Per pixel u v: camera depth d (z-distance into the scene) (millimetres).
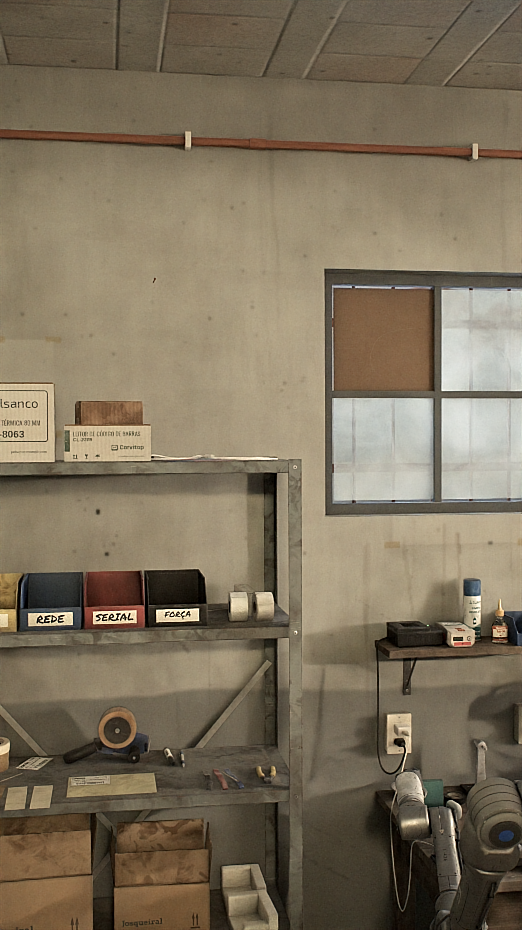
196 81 2851
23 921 2511
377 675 2891
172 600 2751
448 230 2974
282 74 2859
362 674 2969
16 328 2795
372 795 2984
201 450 2881
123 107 2823
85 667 2847
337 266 2926
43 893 2517
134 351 2845
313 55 2719
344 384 3009
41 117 2790
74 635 2441
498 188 2993
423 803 2477
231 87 2867
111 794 2501
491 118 2984
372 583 2967
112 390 2838
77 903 2534
